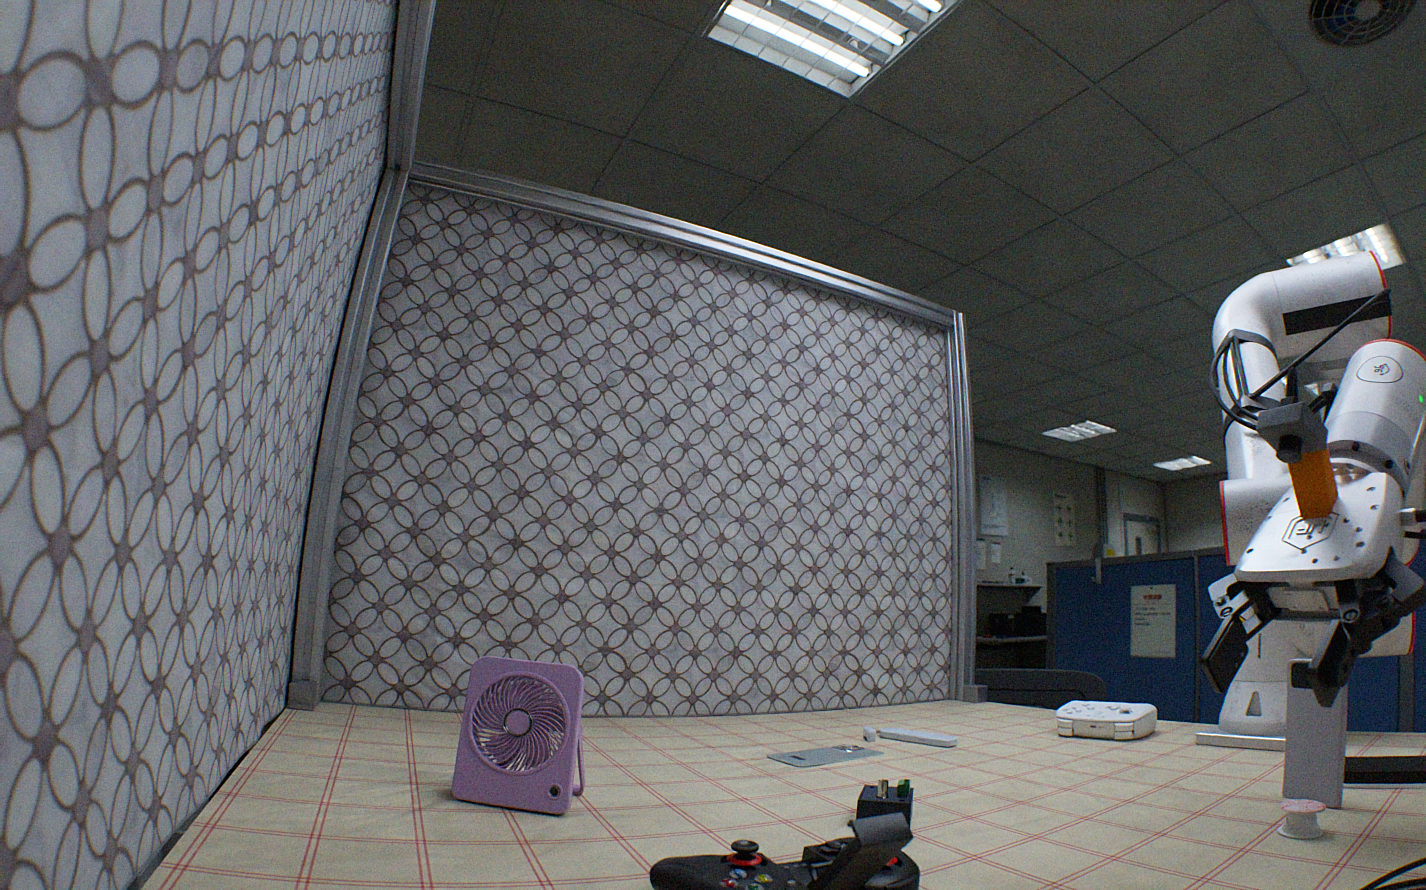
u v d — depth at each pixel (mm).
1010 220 2712
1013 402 5162
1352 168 1873
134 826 266
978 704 1259
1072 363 4246
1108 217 2570
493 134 2367
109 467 242
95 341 211
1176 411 5044
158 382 294
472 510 1018
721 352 1275
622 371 1177
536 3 1743
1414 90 1408
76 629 212
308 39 404
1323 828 366
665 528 1149
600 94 2152
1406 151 1679
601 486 1118
